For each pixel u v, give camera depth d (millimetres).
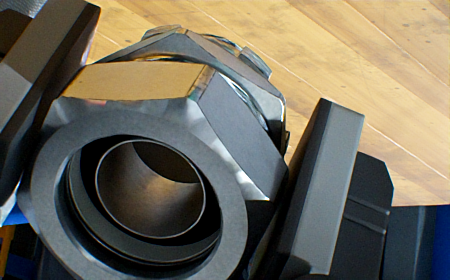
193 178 171
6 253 2478
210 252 152
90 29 166
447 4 322
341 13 337
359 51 362
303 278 135
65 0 164
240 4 341
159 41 158
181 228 158
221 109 146
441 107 399
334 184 151
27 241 4481
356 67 375
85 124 145
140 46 160
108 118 144
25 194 154
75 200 158
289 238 141
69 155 149
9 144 138
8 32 161
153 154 173
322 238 143
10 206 159
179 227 158
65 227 154
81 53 167
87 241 157
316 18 343
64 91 147
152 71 150
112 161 161
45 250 3793
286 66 383
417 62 365
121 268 157
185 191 167
